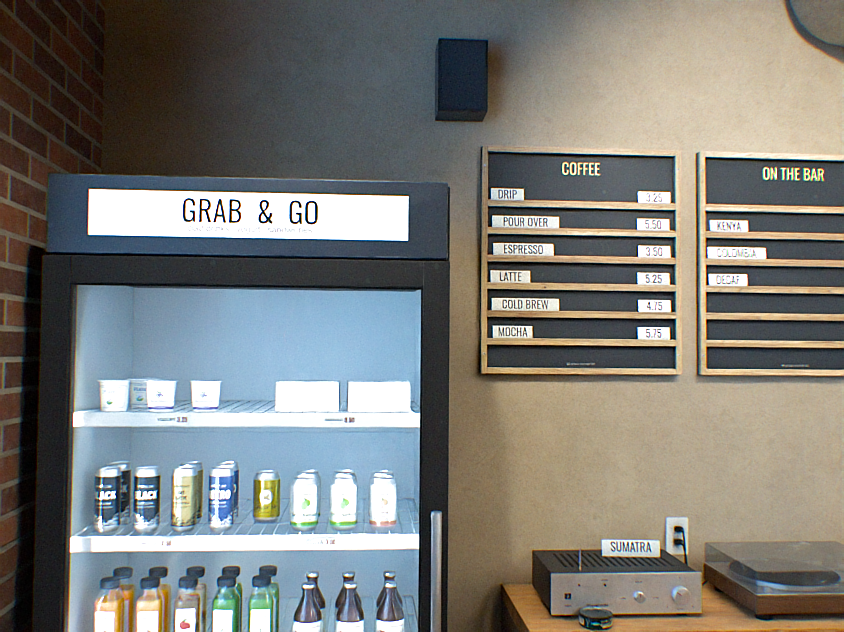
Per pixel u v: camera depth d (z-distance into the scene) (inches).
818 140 101.52
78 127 87.42
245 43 96.88
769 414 99.65
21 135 72.99
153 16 96.23
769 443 99.50
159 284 69.58
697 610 84.62
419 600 70.08
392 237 71.00
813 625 82.50
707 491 98.71
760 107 101.16
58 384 68.49
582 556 91.24
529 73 99.22
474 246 97.87
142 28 96.08
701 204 98.89
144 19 96.14
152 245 69.52
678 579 84.61
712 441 99.00
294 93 97.06
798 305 99.98
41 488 68.05
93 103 92.14
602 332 98.09
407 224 71.14
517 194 97.83
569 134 99.27
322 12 97.70
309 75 97.28
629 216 98.91
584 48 99.84
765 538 98.99
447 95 93.94
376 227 70.93
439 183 71.51
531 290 97.68
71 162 85.46
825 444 100.01
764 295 99.73
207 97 96.30
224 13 96.85
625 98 99.96
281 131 96.77
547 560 89.38
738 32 101.35
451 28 98.75
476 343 97.42
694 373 99.18
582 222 98.46
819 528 99.52
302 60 97.29
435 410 70.68
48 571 67.82
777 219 100.24
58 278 68.84
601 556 91.33
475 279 97.72
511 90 98.97
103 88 95.48
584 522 97.48
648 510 98.09
